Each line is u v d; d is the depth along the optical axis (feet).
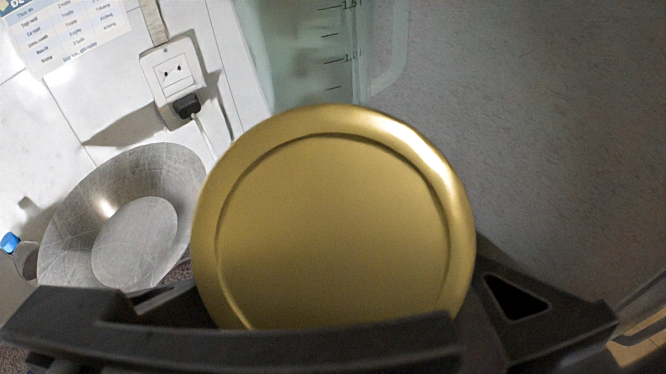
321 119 0.227
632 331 2.941
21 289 1.166
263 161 0.228
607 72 0.666
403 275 0.226
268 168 0.228
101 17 0.919
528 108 0.992
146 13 1.013
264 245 0.226
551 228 1.134
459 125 1.343
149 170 0.993
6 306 1.117
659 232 0.682
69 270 0.710
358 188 0.228
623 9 0.528
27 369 0.980
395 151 0.228
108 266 0.789
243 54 1.470
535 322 0.181
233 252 0.226
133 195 0.985
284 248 0.226
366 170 0.229
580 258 1.043
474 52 1.068
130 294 0.215
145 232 0.878
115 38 1.013
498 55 0.986
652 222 0.699
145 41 1.113
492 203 1.394
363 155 0.229
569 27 0.701
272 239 0.227
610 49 0.622
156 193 0.987
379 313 0.225
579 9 0.641
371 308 0.226
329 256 0.227
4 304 1.103
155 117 1.347
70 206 0.853
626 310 0.885
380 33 1.440
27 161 0.968
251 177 0.228
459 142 1.396
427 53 1.272
